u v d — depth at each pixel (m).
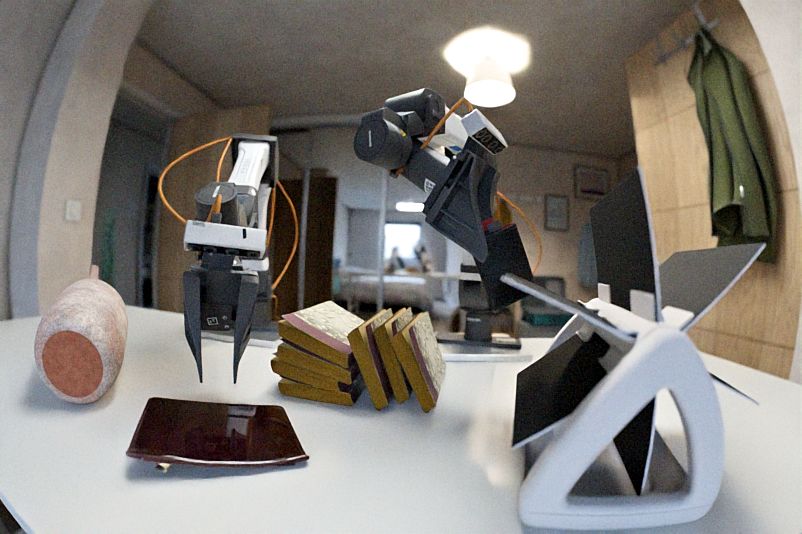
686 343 0.143
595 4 1.144
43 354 0.201
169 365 0.446
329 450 0.289
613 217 0.251
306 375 0.404
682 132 0.861
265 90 2.365
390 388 0.421
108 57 0.877
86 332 0.244
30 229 0.716
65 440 0.172
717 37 0.555
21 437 0.133
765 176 0.468
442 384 0.492
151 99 1.634
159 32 1.338
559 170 3.396
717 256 0.193
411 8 1.447
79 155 0.875
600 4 1.131
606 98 2.085
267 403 0.378
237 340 0.331
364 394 0.441
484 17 1.465
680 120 0.859
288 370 0.411
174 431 0.235
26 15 0.436
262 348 0.623
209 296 0.333
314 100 2.615
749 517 0.092
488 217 0.409
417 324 0.456
